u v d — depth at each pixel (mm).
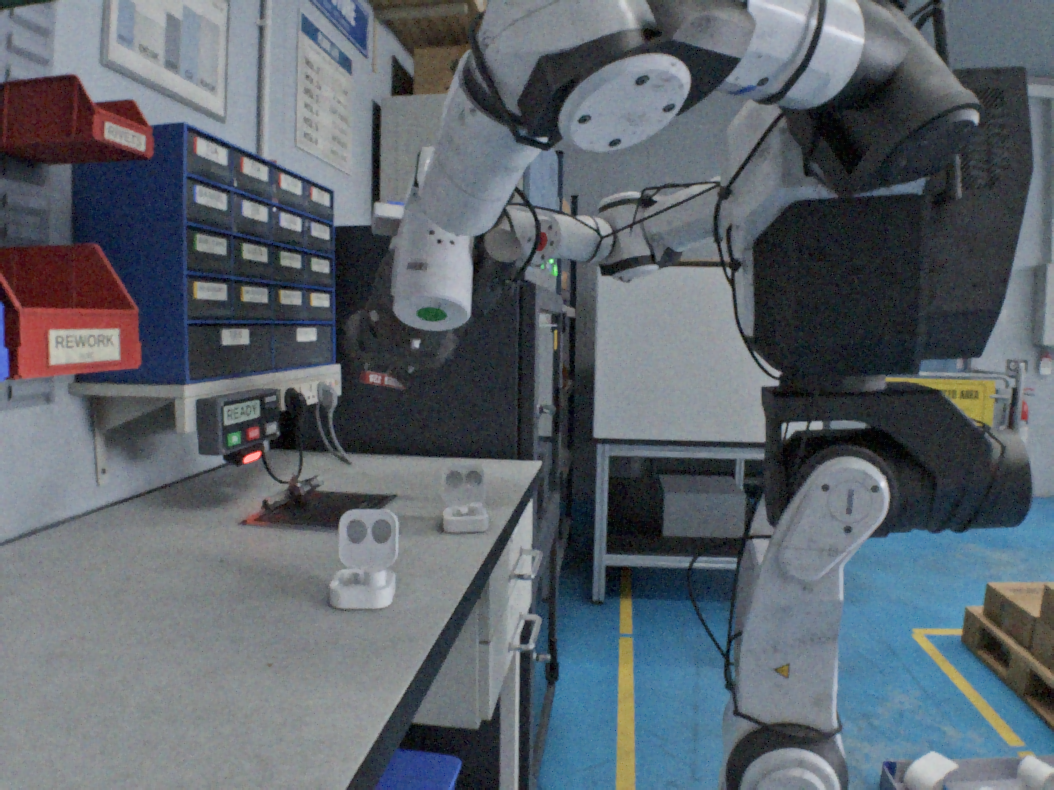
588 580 3048
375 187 1932
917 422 670
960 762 1554
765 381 2598
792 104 458
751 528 847
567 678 2171
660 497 3128
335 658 497
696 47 338
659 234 1053
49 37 759
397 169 1872
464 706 847
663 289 2607
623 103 357
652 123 384
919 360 644
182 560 692
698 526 2937
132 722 395
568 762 1724
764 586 705
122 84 903
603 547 2744
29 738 365
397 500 965
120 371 836
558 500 1841
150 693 431
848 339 646
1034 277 4351
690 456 2672
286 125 1396
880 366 656
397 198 1880
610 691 2089
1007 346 4421
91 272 633
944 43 565
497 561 794
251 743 385
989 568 3104
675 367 2630
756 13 364
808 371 674
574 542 3594
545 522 1543
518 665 1279
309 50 1468
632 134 389
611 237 1061
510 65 364
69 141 659
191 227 840
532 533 1302
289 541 769
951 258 618
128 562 677
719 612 2692
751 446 2633
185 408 816
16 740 362
